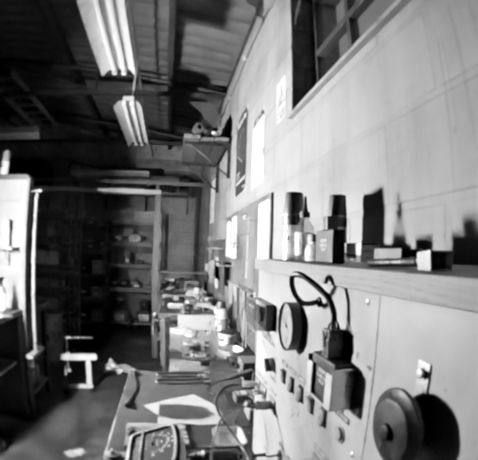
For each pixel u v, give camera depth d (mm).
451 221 596
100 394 3150
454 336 260
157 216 4652
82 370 3756
